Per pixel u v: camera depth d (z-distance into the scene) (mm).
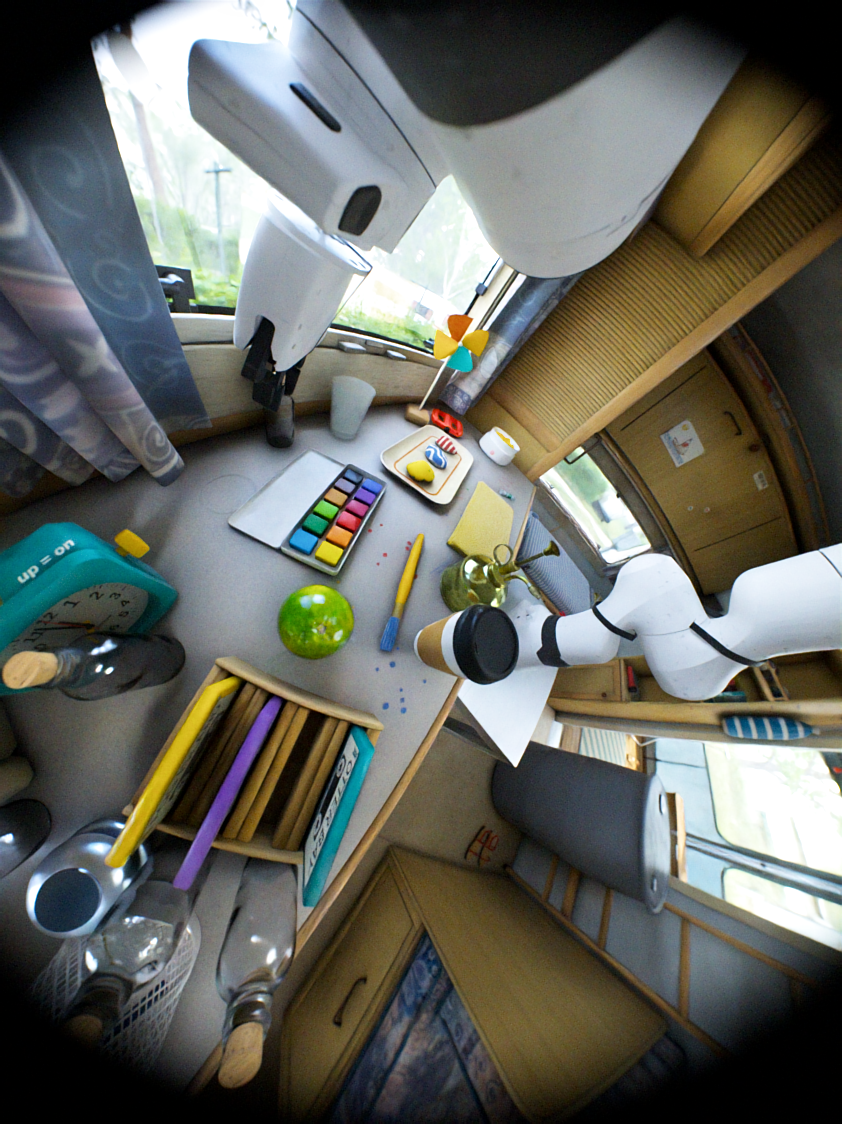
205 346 114
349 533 222
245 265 59
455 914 255
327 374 246
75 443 59
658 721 666
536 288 262
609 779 467
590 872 285
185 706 94
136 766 60
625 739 1456
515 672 432
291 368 170
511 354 470
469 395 480
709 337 207
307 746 119
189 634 117
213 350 121
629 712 760
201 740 69
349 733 124
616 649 277
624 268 221
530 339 436
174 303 85
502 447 534
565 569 1244
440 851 512
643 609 227
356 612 199
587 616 320
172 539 136
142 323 61
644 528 1041
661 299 223
